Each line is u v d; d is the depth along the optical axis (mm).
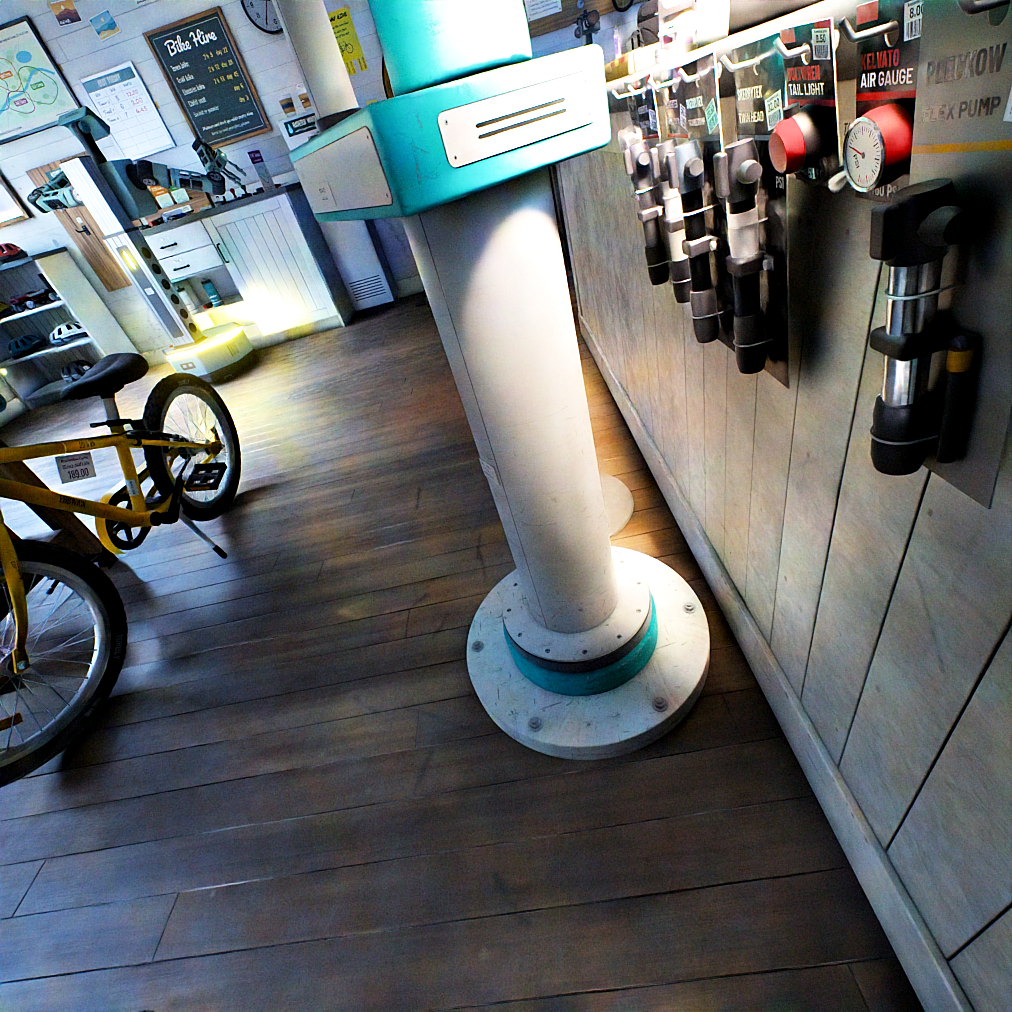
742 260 466
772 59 372
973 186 237
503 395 615
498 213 500
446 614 1191
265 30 3010
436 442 1893
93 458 2723
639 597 914
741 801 749
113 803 1008
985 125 222
